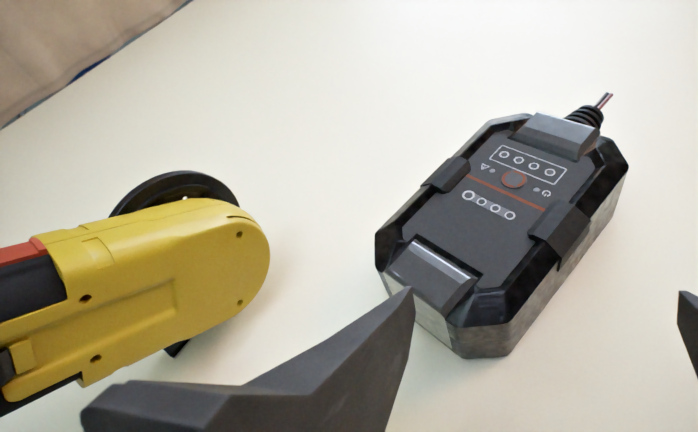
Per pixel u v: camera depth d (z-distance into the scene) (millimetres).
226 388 71
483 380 165
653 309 163
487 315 144
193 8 589
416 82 311
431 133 269
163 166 337
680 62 246
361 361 94
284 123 327
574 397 152
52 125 459
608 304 169
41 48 505
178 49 500
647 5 291
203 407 59
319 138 301
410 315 122
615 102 240
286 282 225
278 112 340
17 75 498
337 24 417
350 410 89
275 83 374
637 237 184
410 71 323
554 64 279
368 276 212
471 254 160
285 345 200
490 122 204
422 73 317
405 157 261
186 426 56
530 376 161
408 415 164
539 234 154
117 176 348
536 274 148
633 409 145
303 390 79
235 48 452
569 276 182
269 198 274
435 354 177
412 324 123
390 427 163
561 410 150
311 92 345
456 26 348
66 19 516
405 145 269
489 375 165
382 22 391
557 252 151
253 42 448
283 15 474
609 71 259
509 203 170
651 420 141
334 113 316
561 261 152
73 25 523
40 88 517
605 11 301
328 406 82
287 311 212
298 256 234
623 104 238
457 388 165
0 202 377
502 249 158
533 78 276
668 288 167
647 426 141
